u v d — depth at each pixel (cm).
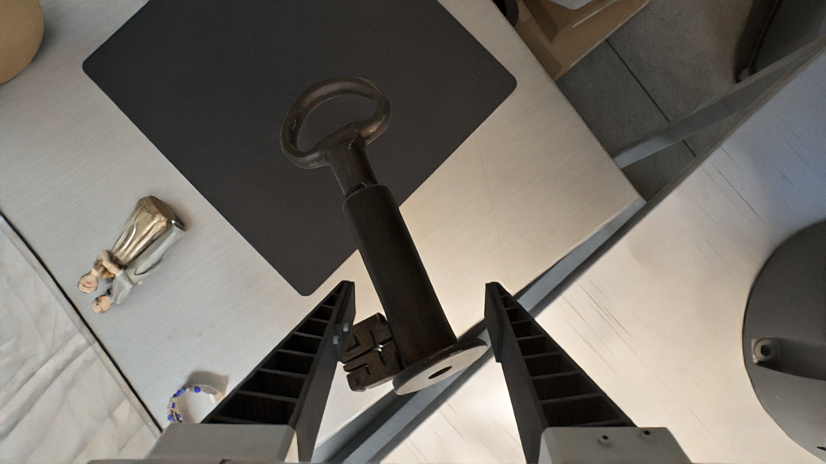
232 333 45.1
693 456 45.5
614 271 46.5
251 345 45.1
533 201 46.4
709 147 50.6
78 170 45.8
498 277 45.9
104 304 43.0
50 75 46.4
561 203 46.5
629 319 46.2
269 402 11.4
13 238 45.0
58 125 46.1
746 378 46.1
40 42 45.7
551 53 119.6
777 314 43.3
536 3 114.6
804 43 111.9
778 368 43.9
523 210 46.4
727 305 46.5
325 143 21.4
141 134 46.2
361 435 104.3
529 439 11.7
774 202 47.2
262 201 45.6
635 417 45.7
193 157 45.7
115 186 45.8
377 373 17.7
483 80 46.7
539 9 114.9
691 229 46.9
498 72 46.8
